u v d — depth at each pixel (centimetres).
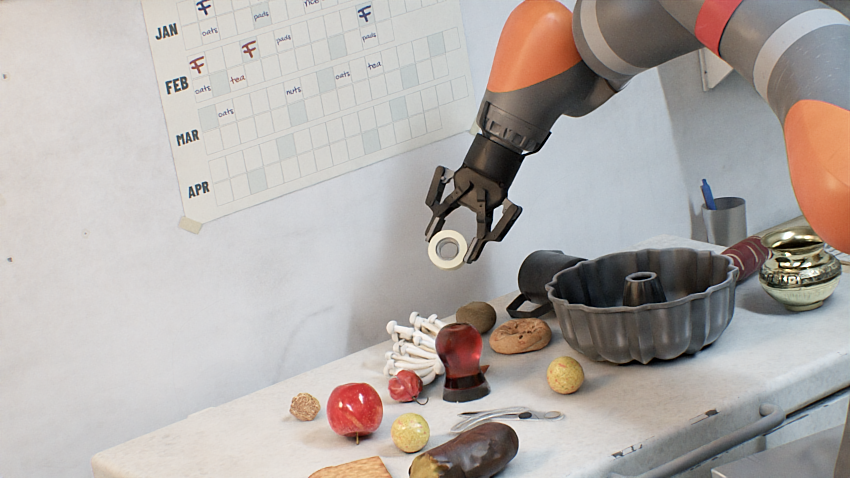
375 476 273.8
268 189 318.1
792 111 252.9
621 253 317.1
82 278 302.6
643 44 286.8
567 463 272.2
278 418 301.9
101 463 297.2
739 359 297.0
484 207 309.5
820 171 243.0
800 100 251.9
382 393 305.0
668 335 295.0
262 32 313.7
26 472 301.9
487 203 310.0
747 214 375.8
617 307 293.8
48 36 294.3
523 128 306.1
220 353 317.5
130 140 303.9
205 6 307.6
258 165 316.5
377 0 324.5
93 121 300.1
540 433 282.7
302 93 319.1
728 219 361.0
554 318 323.9
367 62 325.0
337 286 327.9
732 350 300.6
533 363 307.3
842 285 318.8
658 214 363.8
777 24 260.6
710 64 363.3
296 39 317.2
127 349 308.4
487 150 307.9
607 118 354.2
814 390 291.9
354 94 324.5
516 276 347.9
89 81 298.8
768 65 260.1
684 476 280.7
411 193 333.4
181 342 313.4
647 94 358.5
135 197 305.6
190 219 311.1
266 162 317.2
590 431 280.8
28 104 294.0
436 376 305.9
